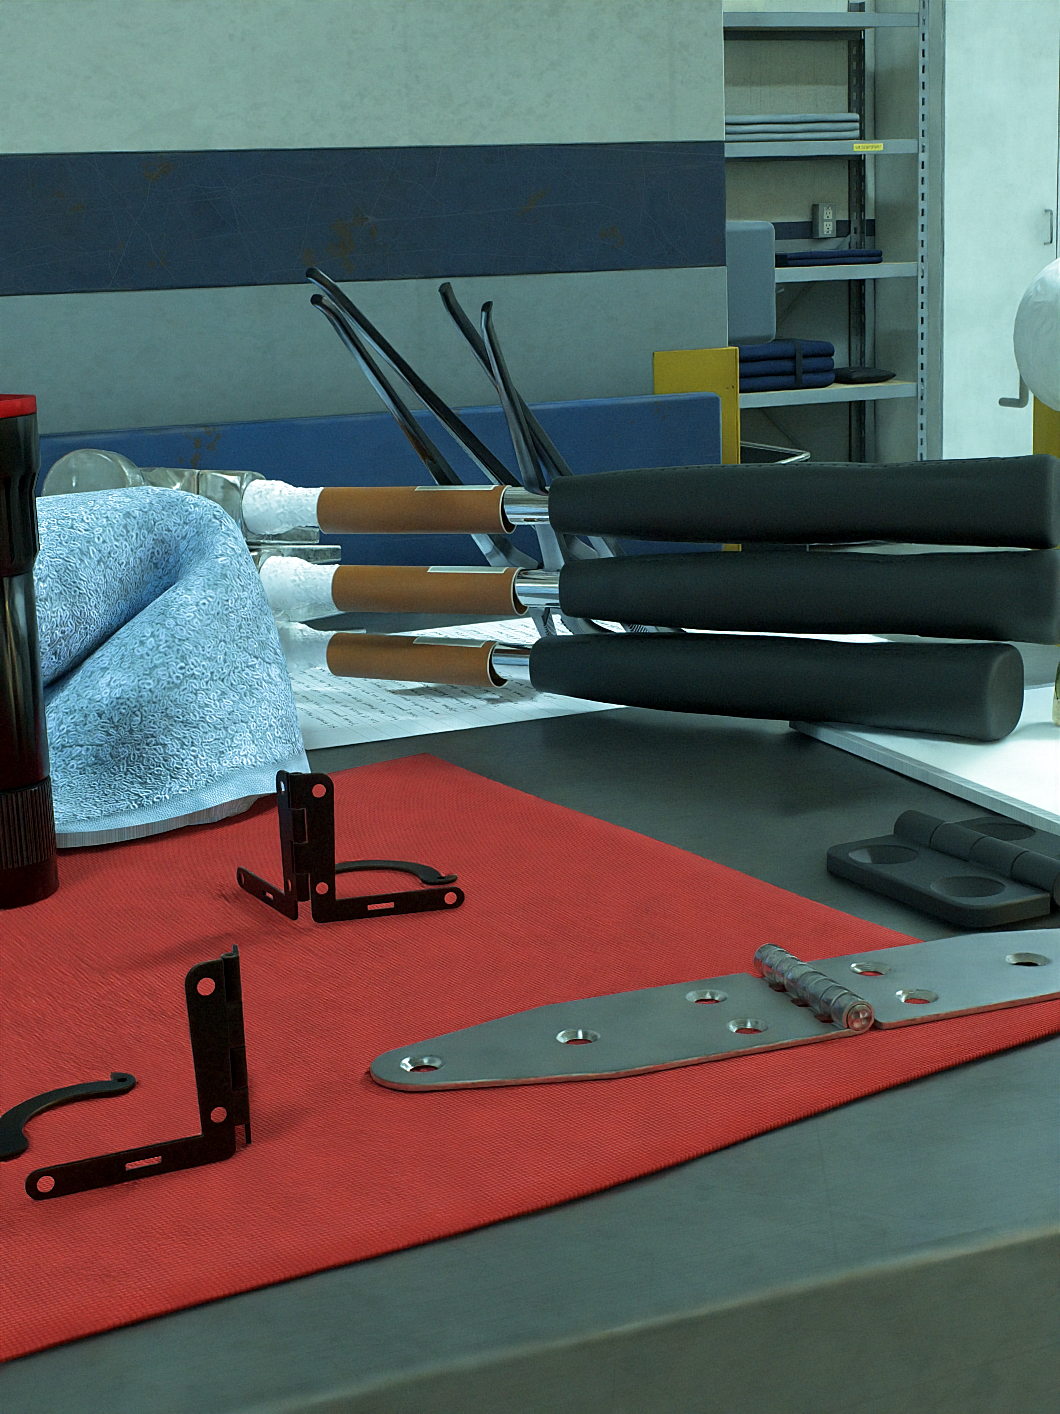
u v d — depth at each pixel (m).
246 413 0.984
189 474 0.731
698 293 1.054
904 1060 0.400
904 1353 0.330
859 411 7.649
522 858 0.541
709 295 1.057
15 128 0.924
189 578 0.610
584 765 0.642
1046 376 3.352
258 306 0.977
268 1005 0.444
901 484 0.641
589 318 1.036
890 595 0.640
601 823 0.571
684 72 1.030
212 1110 0.364
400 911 0.500
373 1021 0.432
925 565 0.637
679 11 1.023
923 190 7.072
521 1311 0.314
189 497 0.623
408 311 1.003
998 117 7.122
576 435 1.015
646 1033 0.414
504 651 0.716
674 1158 0.361
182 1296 0.319
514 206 1.012
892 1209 0.343
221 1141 0.366
